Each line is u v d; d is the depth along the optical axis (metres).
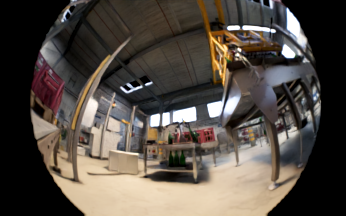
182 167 1.063
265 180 0.267
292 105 0.297
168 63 5.536
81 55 3.389
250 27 2.368
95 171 0.673
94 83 0.772
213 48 1.562
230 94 0.840
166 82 7.139
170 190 0.681
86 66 4.346
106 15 2.027
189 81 7.100
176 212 0.271
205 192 0.550
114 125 2.425
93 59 4.089
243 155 1.757
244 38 0.843
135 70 5.782
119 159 1.189
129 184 0.693
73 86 3.263
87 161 0.896
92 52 3.530
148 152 1.252
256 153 1.355
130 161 1.259
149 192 0.590
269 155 0.771
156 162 2.855
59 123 0.354
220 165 1.541
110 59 1.040
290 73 0.354
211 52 3.075
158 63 5.479
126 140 2.531
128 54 4.578
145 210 0.261
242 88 0.579
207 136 1.991
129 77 6.296
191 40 4.155
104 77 5.652
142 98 8.999
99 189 0.309
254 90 0.521
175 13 2.804
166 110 10.016
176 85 7.470
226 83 0.809
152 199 0.451
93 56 3.919
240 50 0.564
